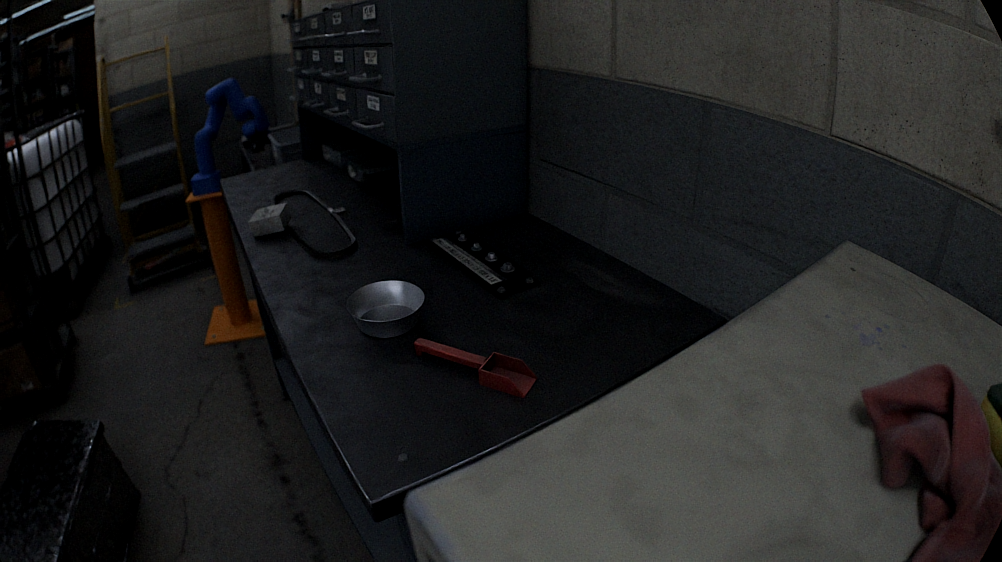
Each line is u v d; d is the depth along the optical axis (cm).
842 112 50.3
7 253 137.6
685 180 77.3
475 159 101.8
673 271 85.0
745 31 58.6
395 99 87.2
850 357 32.1
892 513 19.1
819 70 51.2
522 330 75.2
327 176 144.5
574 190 101.3
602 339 72.8
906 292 40.3
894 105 43.2
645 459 25.9
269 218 104.6
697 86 69.3
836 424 26.3
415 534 24.5
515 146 105.8
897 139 44.4
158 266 298.3
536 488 24.6
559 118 98.5
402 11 80.3
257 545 129.6
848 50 46.1
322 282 88.4
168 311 248.0
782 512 21.3
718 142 69.6
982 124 32.4
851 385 29.3
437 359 69.3
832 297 40.0
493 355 66.5
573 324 76.3
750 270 71.1
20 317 155.3
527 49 99.7
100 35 241.4
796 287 41.8
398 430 57.4
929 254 44.2
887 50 41.2
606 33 80.7
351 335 74.2
